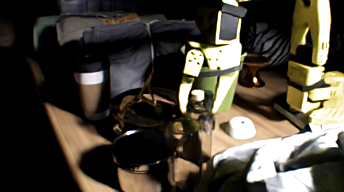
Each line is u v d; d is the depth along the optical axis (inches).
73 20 27.05
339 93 19.98
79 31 26.80
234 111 22.05
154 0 41.45
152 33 24.63
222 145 17.88
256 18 37.33
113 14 35.59
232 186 12.10
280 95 25.05
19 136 52.71
